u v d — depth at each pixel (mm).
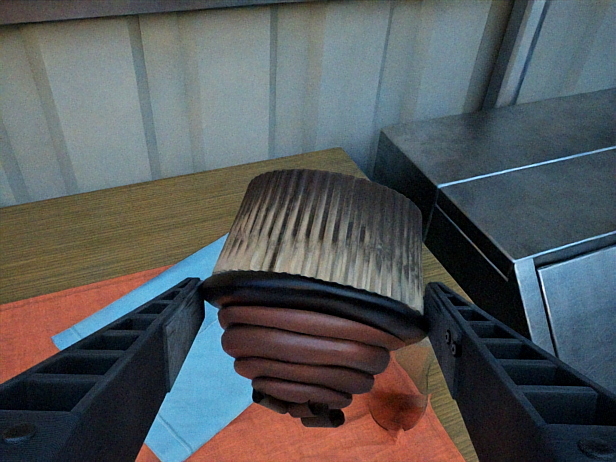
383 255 136
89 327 548
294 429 486
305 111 872
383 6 791
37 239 654
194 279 157
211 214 710
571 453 73
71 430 78
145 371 111
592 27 1000
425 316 157
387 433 489
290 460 464
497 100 959
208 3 659
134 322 125
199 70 741
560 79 1066
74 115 713
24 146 729
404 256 141
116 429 95
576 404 91
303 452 470
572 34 1001
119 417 96
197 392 503
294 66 814
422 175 770
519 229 677
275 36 767
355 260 131
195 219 701
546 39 961
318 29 780
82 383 92
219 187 756
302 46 798
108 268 625
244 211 150
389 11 800
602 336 668
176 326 130
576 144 847
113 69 695
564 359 646
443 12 839
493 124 880
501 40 942
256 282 129
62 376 94
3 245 643
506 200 723
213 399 495
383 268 135
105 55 680
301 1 753
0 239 651
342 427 491
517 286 635
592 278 669
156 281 602
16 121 704
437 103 955
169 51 725
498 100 957
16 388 91
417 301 143
